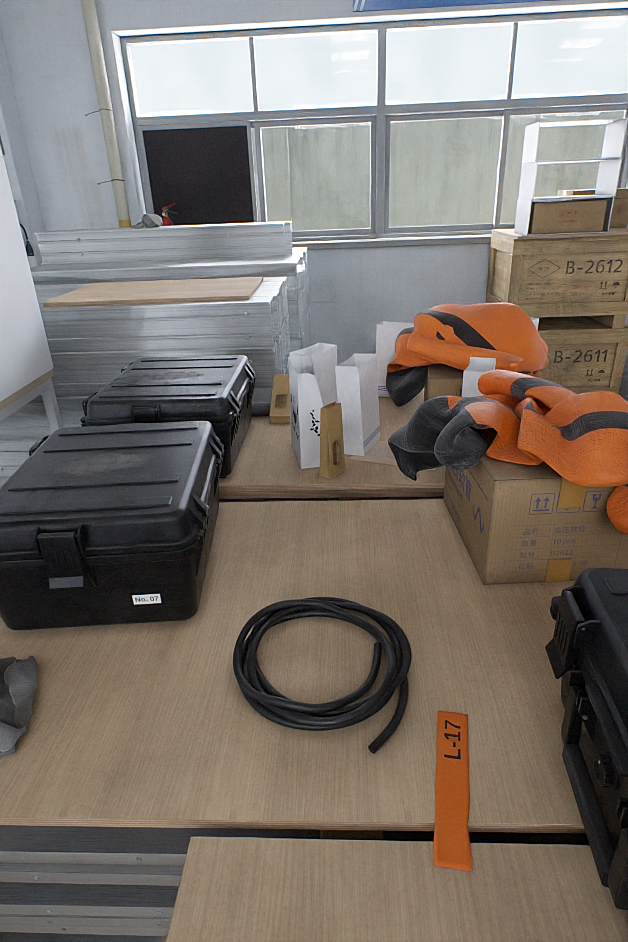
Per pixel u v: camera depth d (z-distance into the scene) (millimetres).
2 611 1072
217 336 2551
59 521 998
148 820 773
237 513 1495
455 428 1135
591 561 1173
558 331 3980
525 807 766
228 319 2522
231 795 797
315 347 1941
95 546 1005
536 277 3849
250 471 1715
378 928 647
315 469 1711
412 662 1006
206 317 2517
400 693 931
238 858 720
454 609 1127
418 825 756
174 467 1173
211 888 691
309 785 806
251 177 4354
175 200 4450
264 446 1879
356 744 862
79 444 1291
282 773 824
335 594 1182
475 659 1007
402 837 855
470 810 765
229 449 1628
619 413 1066
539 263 3811
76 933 963
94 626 1122
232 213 4474
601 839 659
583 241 3726
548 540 1147
